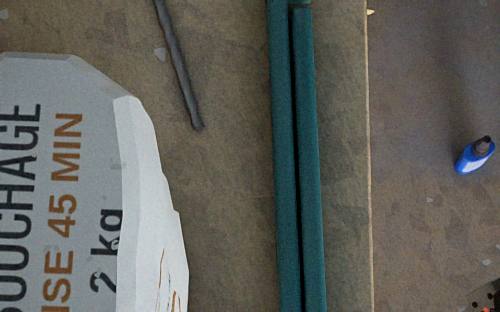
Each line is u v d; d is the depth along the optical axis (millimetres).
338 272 572
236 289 570
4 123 339
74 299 328
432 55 1502
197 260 573
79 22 600
